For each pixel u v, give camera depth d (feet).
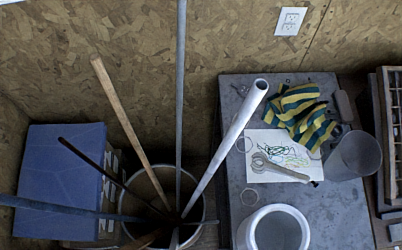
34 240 3.750
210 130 4.757
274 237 2.555
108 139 4.879
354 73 3.322
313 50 2.900
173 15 2.385
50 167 3.489
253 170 2.793
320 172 2.801
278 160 2.854
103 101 3.672
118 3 2.206
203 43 2.754
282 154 2.877
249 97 1.722
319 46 2.838
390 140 2.562
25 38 2.445
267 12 2.391
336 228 2.590
